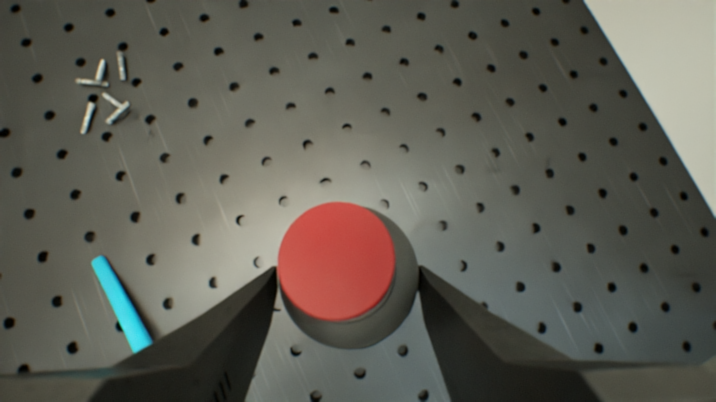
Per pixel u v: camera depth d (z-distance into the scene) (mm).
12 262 320
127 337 302
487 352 74
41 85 353
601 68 410
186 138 355
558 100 397
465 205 366
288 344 327
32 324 312
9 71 353
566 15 420
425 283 112
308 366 325
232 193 349
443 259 353
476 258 356
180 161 350
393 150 370
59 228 329
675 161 396
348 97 377
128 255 330
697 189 391
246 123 368
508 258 359
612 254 369
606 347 350
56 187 336
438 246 355
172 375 60
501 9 414
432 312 106
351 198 357
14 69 354
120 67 357
